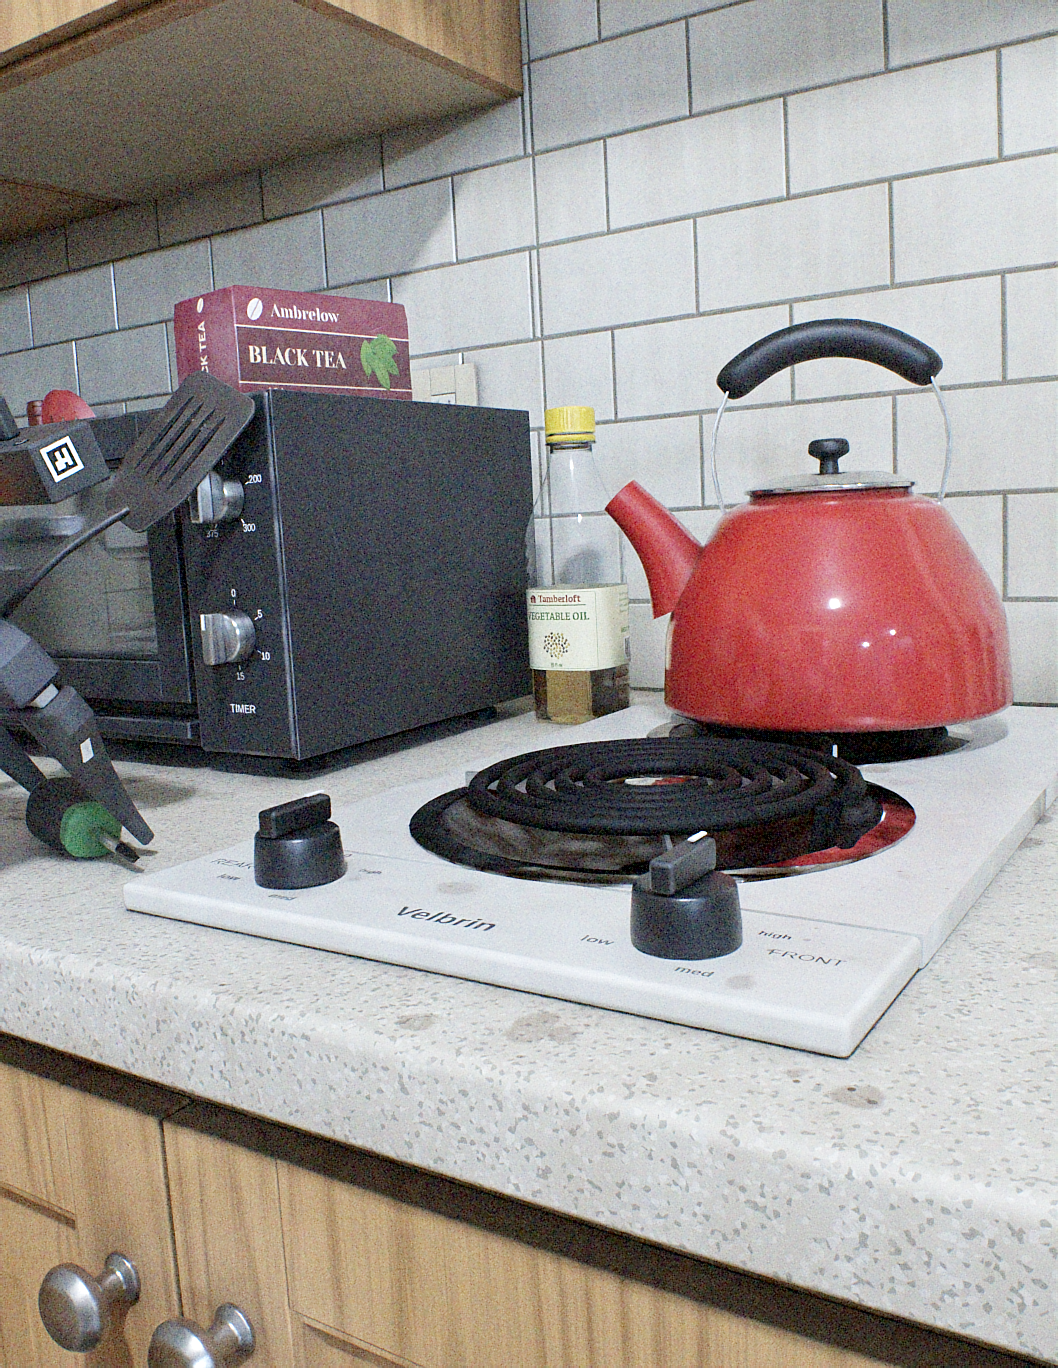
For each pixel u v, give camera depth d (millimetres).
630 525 715
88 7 802
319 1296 411
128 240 1281
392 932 413
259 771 758
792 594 629
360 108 1010
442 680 817
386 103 1001
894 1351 301
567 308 1002
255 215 1177
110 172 1147
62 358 1367
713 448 704
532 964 379
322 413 710
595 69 957
